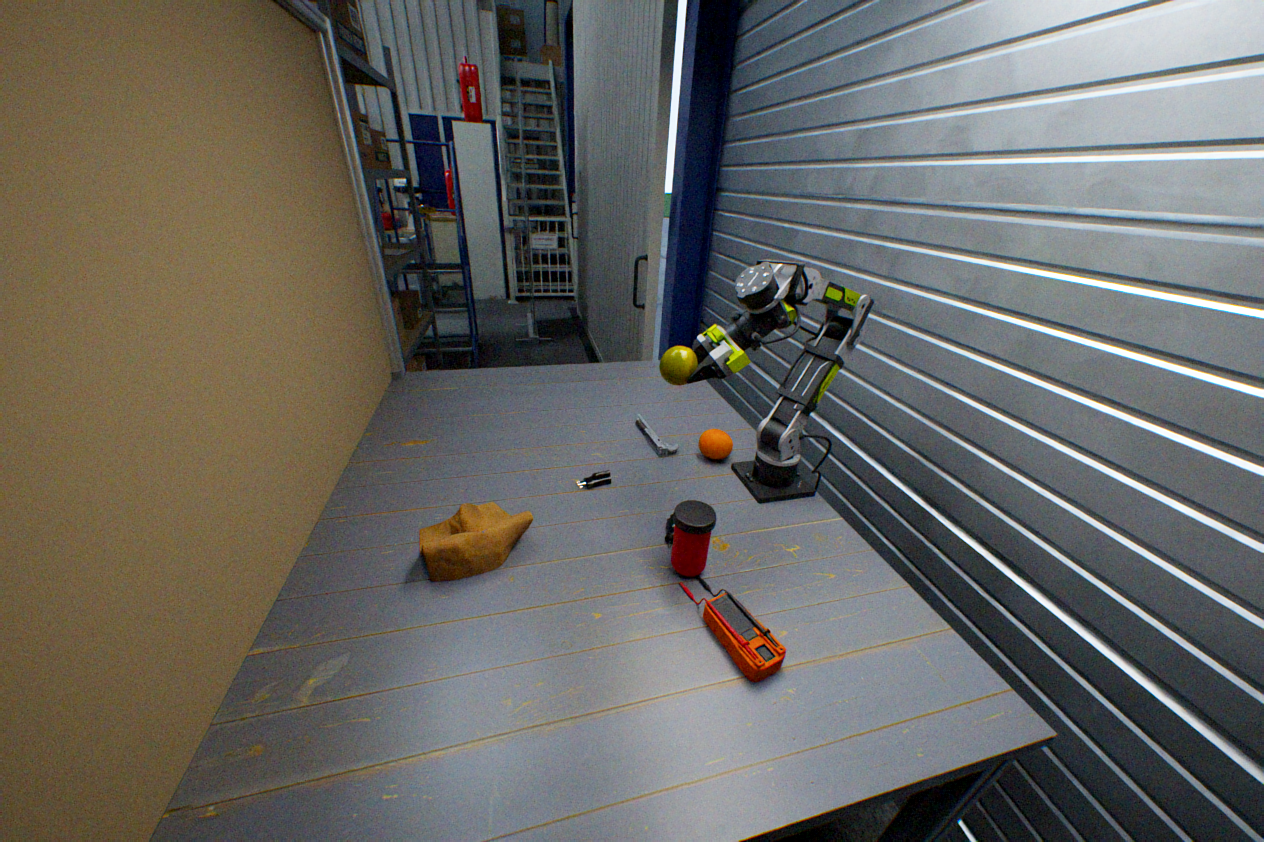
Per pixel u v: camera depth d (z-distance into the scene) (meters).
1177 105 0.596
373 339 1.296
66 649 0.384
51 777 0.365
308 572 0.752
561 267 5.889
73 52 0.438
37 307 0.385
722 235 1.968
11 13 0.384
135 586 0.456
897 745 0.559
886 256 1.089
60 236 0.410
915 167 0.993
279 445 0.748
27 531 0.362
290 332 0.817
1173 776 0.646
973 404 0.902
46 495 0.379
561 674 0.618
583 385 1.485
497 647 0.649
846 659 0.659
